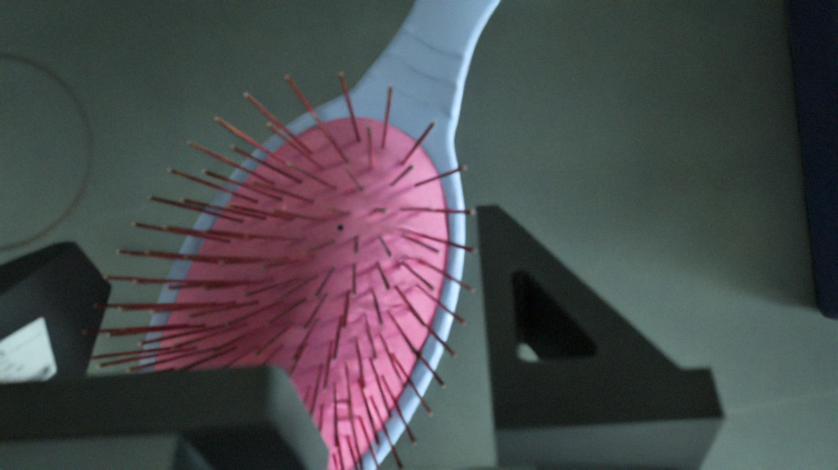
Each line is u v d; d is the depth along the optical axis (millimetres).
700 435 98
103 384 80
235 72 255
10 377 113
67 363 129
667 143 263
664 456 104
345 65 258
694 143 264
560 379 100
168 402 78
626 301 257
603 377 99
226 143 253
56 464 77
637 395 97
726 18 269
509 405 99
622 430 96
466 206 256
